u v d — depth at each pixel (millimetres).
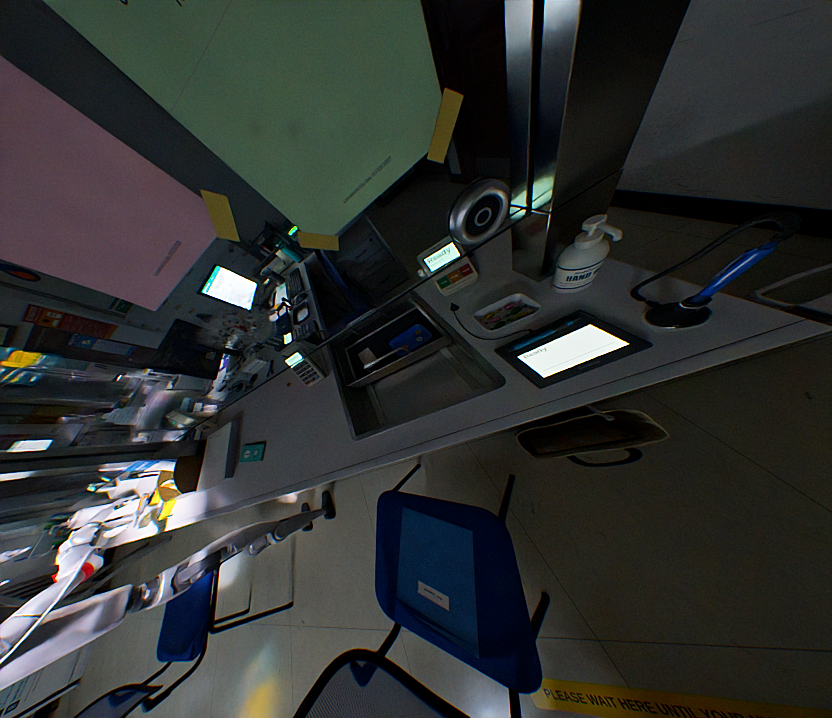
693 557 596
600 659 604
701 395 713
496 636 453
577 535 727
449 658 763
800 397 614
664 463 694
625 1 148
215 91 152
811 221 714
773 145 676
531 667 416
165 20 127
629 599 621
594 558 686
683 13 160
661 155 887
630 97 197
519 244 387
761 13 557
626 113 208
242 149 180
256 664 1130
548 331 354
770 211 765
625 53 171
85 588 1710
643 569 630
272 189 209
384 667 476
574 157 231
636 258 995
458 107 193
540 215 300
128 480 1202
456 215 273
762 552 548
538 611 591
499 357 403
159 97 148
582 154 231
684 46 675
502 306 437
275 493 573
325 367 690
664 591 597
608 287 355
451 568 540
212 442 862
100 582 1730
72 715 1781
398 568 603
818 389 604
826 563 502
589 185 266
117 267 232
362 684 442
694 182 868
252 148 181
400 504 682
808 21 524
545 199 276
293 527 1050
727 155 758
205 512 717
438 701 423
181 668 1384
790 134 642
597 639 621
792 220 165
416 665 801
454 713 405
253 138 177
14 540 1551
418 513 637
